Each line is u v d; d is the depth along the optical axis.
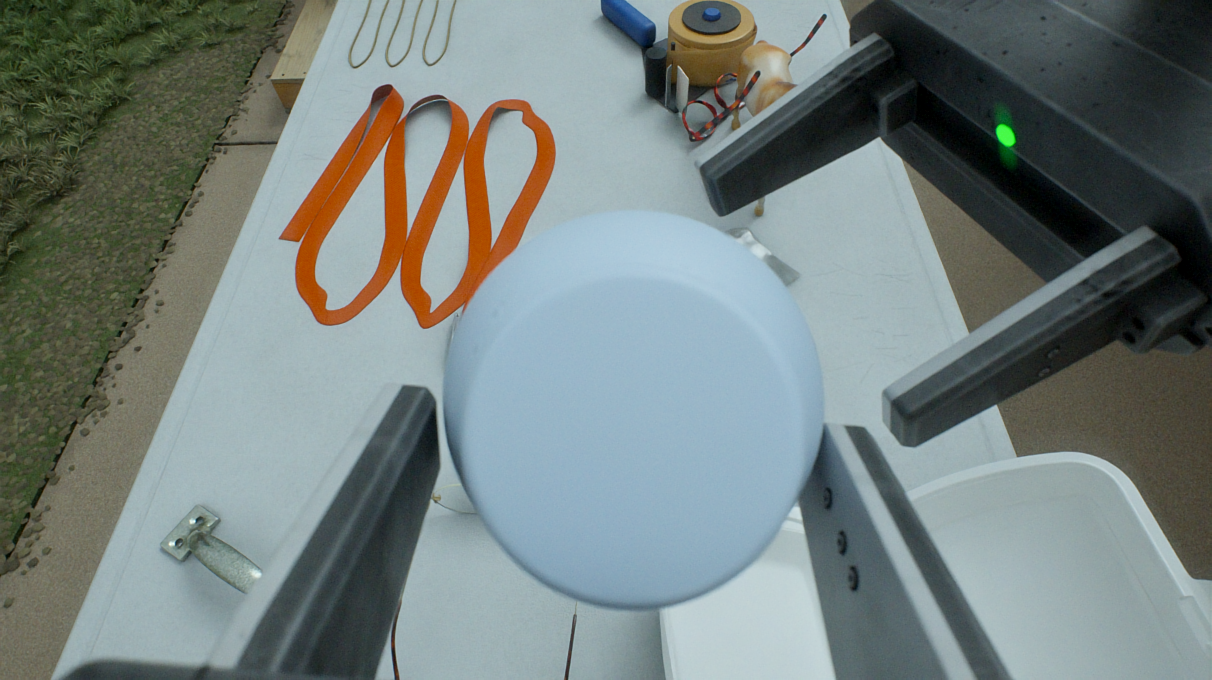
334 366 0.626
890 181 0.748
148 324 1.580
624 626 0.488
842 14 0.942
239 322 0.659
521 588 0.505
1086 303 0.129
